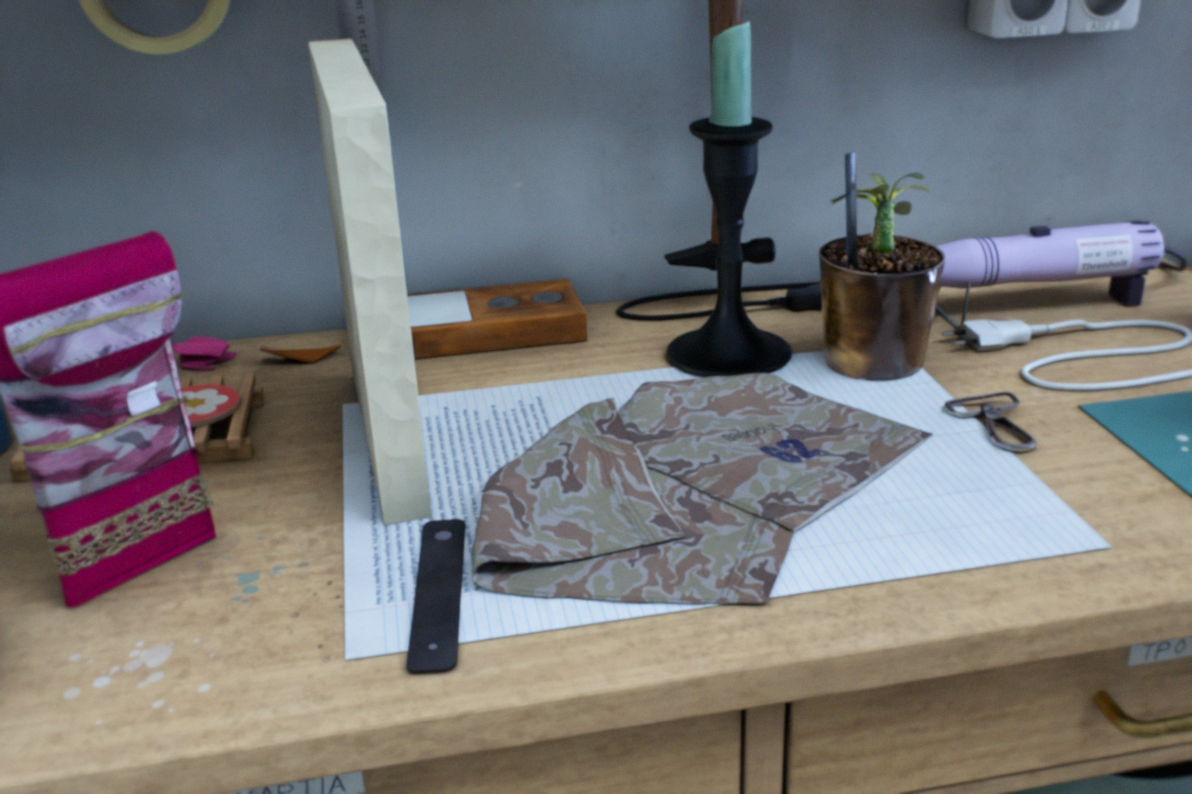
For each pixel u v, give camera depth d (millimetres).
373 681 590
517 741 583
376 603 647
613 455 750
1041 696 671
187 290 962
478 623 628
